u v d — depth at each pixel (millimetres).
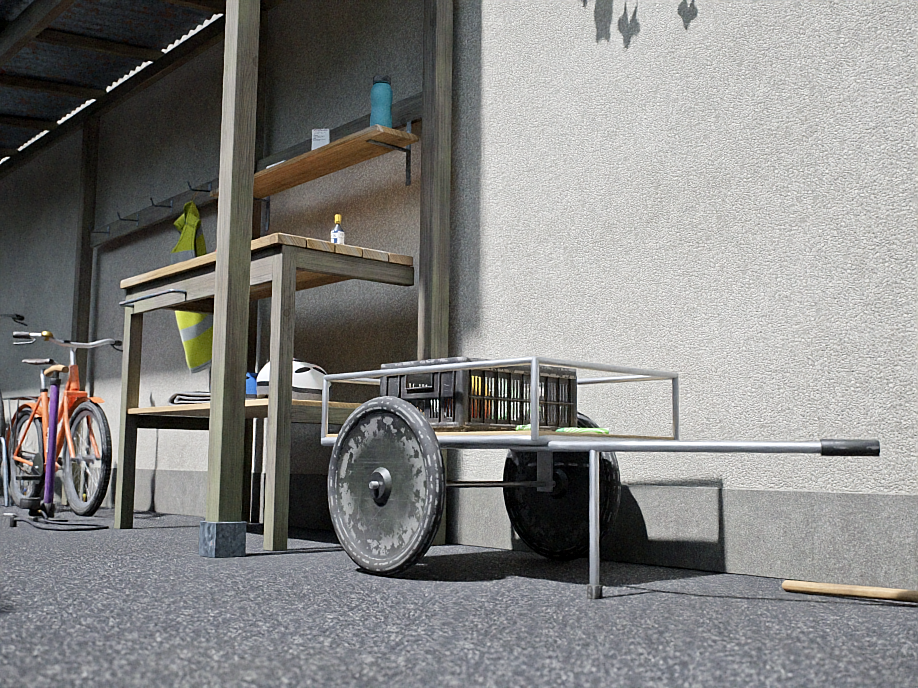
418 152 3479
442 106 3263
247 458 4047
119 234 5215
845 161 2279
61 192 6145
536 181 3028
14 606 1738
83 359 5469
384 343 3535
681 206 2614
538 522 2717
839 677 1242
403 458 2232
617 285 2755
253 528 3757
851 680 1226
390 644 1425
